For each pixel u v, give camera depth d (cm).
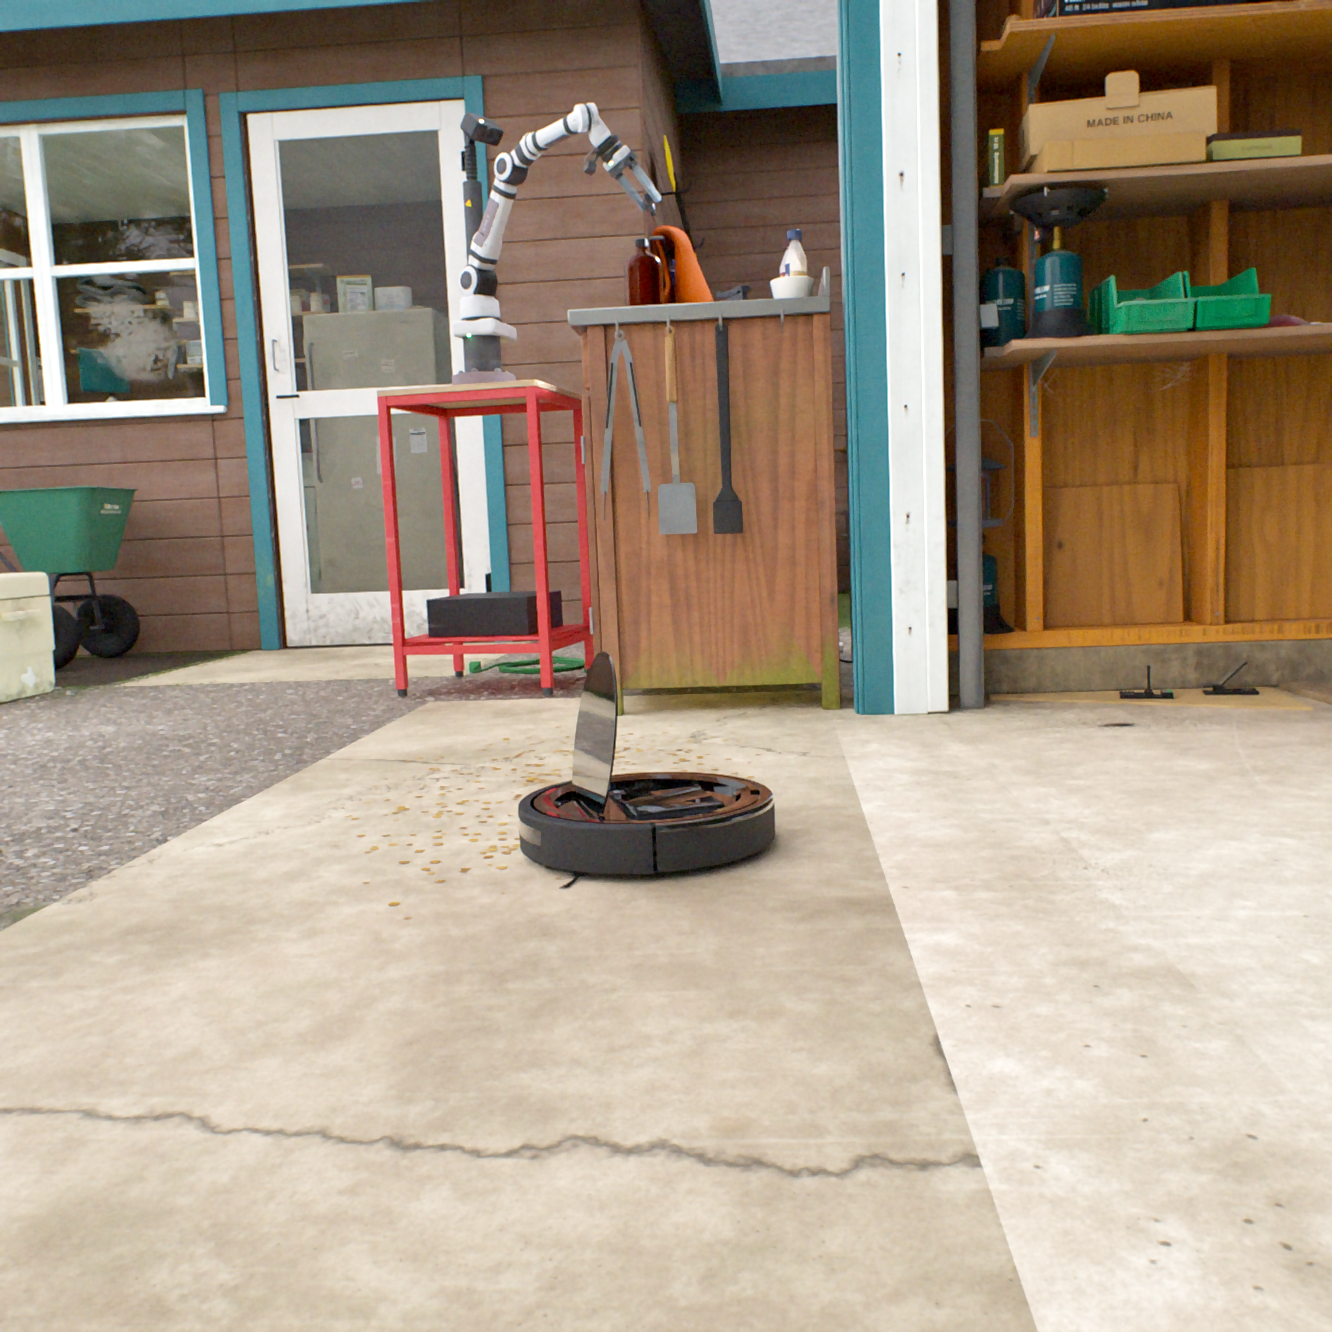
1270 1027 100.9
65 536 440.8
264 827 186.0
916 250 256.0
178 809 201.1
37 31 470.8
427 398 317.1
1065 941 122.9
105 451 486.9
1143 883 140.8
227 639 491.7
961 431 267.0
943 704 265.6
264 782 220.8
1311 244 287.0
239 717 304.4
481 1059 100.8
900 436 260.4
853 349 260.4
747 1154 84.0
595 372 273.8
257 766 236.8
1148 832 162.7
